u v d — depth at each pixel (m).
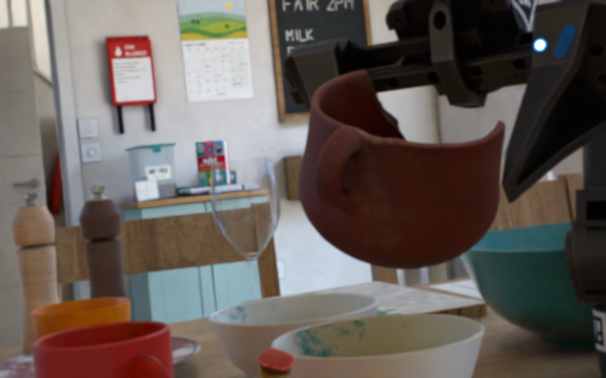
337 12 4.568
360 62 0.428
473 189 0.313
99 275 1.046
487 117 4.338
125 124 4.188
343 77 0.351
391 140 0.300
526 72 0.402
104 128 4.154
